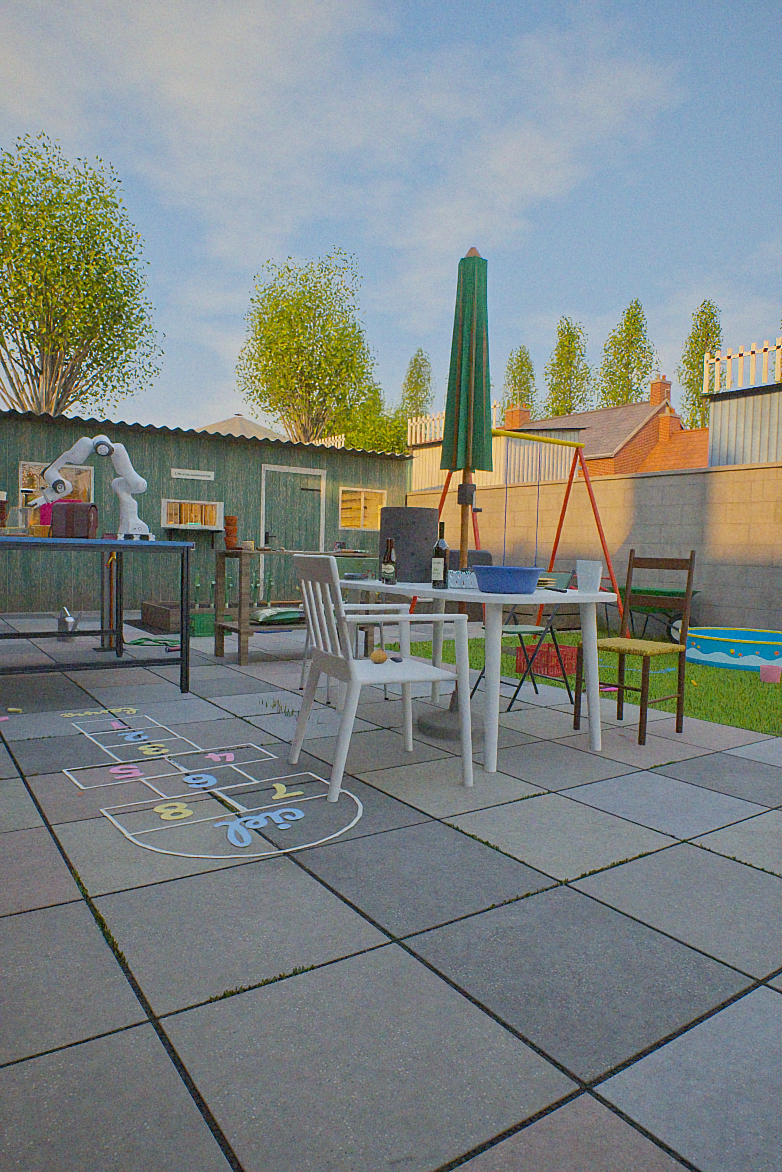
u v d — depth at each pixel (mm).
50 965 1483
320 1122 1091
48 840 2118
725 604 7352
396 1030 1318
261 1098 1137
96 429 9104
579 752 3267
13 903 1734
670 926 1720
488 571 2999
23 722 3504
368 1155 1030
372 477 11463
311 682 2960
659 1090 1174
